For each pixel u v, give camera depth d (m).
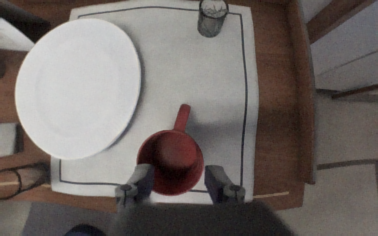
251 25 0.321
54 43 0.281
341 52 0.547
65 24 0.279
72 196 0.273
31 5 0.302
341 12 0.293
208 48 0.311
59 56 0.287
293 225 1.147
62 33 0.282
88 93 0.285
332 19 0.317
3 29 0.241
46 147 0.259
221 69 0.309
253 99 0.307
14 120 0.278
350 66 0.666
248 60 0.313
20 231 1.030
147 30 0.309
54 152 0.259
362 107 1.274
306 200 1.170
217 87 0.306
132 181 0.089
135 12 0.311
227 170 0.294
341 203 1.183
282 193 0.295
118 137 0.289
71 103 0.281
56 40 0.281
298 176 0.293
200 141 0.296
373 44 0.473
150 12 0.312
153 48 0.306
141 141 0.290
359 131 1.251
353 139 1.240
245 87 0.308
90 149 0.265
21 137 0.274
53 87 0.281
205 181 0.119
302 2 0.334
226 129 0.300
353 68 0.685
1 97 0.281
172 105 0.299
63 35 0.283
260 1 0.329
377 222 1.184
